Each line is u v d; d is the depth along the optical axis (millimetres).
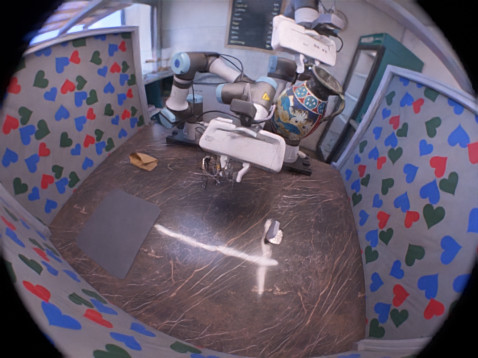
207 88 1471
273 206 549
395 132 369
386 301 226
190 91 1527
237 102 249
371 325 221
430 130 210
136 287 291
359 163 593
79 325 76
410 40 581
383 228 365
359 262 406
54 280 119
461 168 109
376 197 440
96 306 166
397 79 324
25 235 125
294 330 265
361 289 334
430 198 203
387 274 274
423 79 189
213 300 313
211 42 1535
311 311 301
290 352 219
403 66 692
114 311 201
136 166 596
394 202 344
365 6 655
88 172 509
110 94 506
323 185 665
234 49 1570
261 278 369
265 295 336
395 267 257
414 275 180
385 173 412
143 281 309
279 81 476
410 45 616
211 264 382
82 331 70
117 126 627
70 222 346
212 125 343
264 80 321
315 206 571
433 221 179
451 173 140
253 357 211
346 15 860
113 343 93
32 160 212
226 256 404
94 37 268
